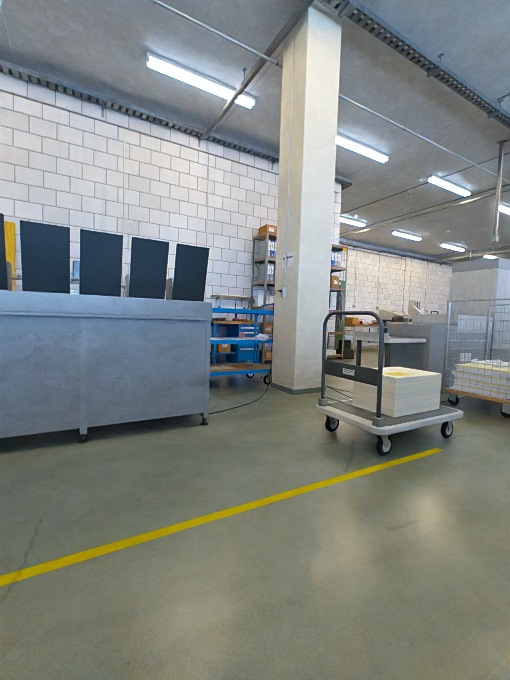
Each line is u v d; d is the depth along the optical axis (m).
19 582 0.951
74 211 4.676
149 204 5.186
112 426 2.300
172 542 1.140
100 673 0.717
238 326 5.546
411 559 1.095
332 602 0.917
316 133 3.365
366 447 2.064
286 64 3.551
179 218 5.441
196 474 1.638
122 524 1.229
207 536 1.177
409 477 1.680
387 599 0.933
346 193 8.137
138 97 4.802
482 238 11.892
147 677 0.712
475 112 4.894
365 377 1.953
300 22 3.336
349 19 3.456
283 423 2.489
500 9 3.294
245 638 0.806
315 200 3.415
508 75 4.154
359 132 5.506
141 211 5.132
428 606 0.914
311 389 3.550
